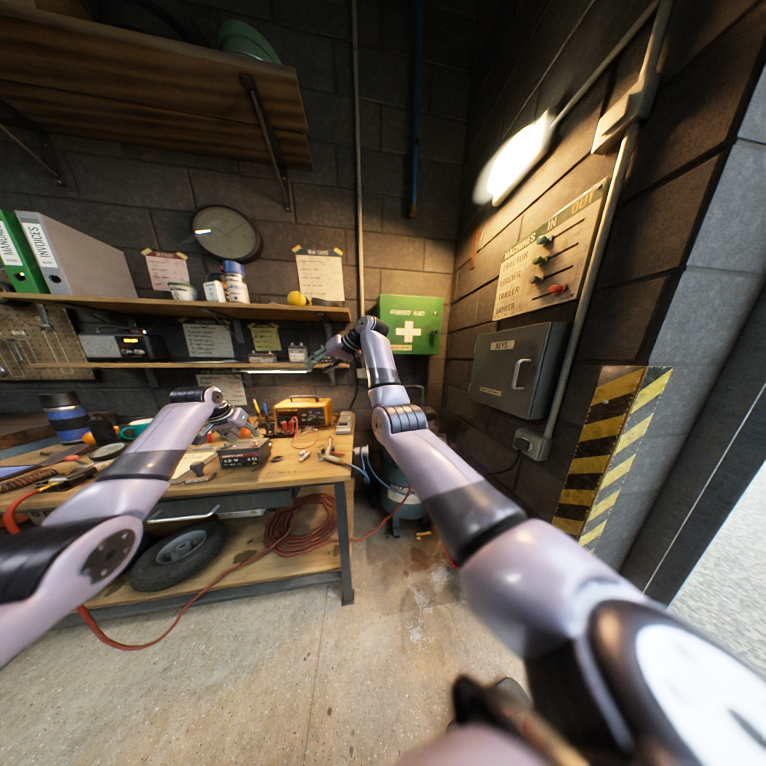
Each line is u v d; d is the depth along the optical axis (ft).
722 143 0.889
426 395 3.995
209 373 3.244
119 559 0.699
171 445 1.003
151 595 2.055
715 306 1.099
